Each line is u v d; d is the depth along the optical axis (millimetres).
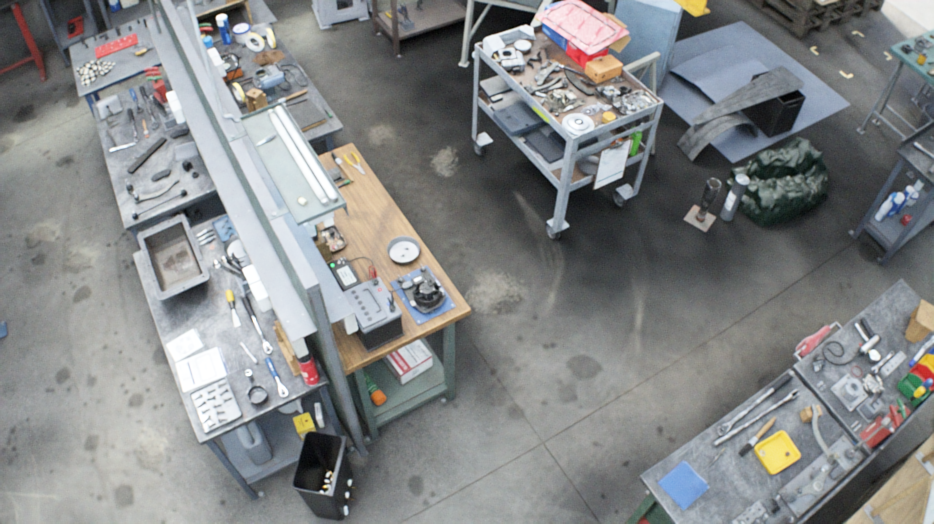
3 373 3556
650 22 4652
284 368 2740
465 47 5174
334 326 2820
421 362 3384
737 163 4691
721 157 4723
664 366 3694
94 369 3607
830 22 6003
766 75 4754
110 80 3865
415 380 3437
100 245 4160
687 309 3926
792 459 2440
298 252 2243
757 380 3637
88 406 3464
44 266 4048
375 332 2669
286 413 3259
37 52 5270
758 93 4669
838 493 3214
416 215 4334
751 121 4985
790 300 3971
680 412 3524
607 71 3781
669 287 4021
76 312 3839
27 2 5189
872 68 5561
